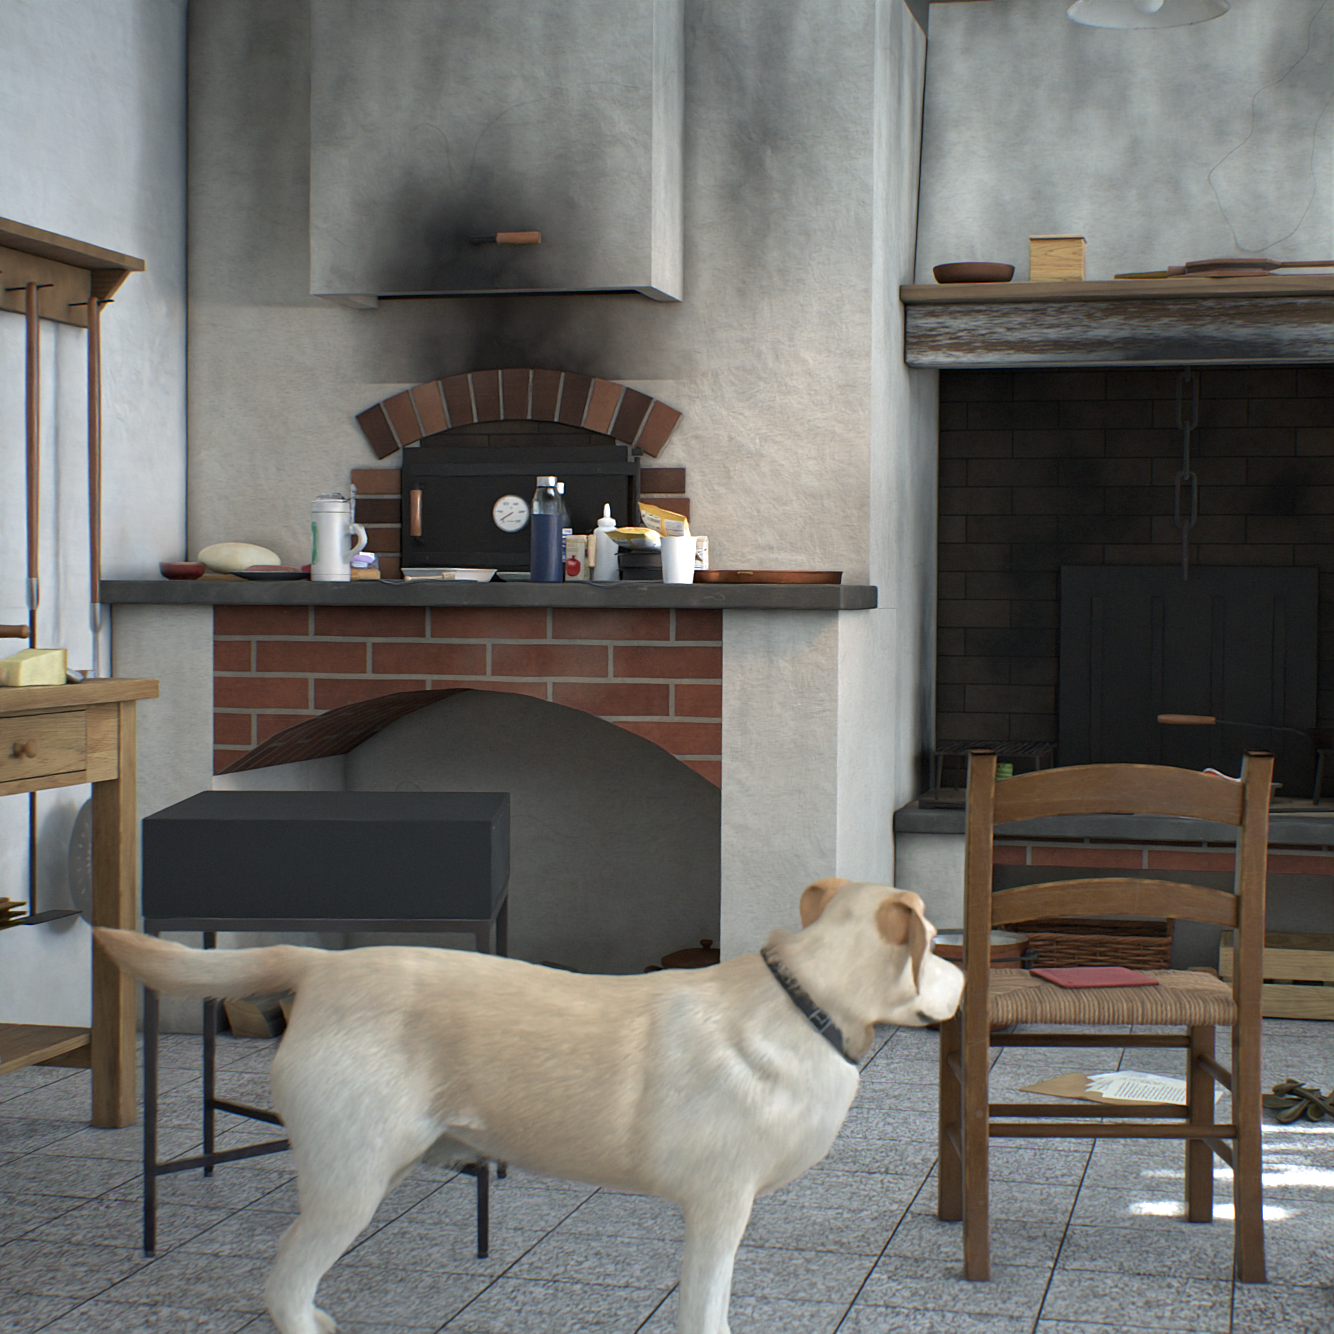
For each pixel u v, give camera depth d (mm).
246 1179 3963
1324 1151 4218
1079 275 5557
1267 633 6101
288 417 5569
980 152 5875
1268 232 5657
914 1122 4429
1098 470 6209
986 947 3429
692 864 5783
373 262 5213
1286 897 5865
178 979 3105
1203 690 6142
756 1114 2792
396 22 5186
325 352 5543
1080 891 3417
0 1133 4287
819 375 5272
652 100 5057
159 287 5492
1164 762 6171
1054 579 6244
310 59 5532
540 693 5047
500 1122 2869
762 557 5314
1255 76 5764
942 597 6314
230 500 5609
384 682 5128
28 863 4944
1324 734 5820
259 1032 5212
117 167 5284
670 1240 3610
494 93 5138
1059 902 3420
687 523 5179
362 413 5513
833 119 5249
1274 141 5711
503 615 5061
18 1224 3674
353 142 5217
